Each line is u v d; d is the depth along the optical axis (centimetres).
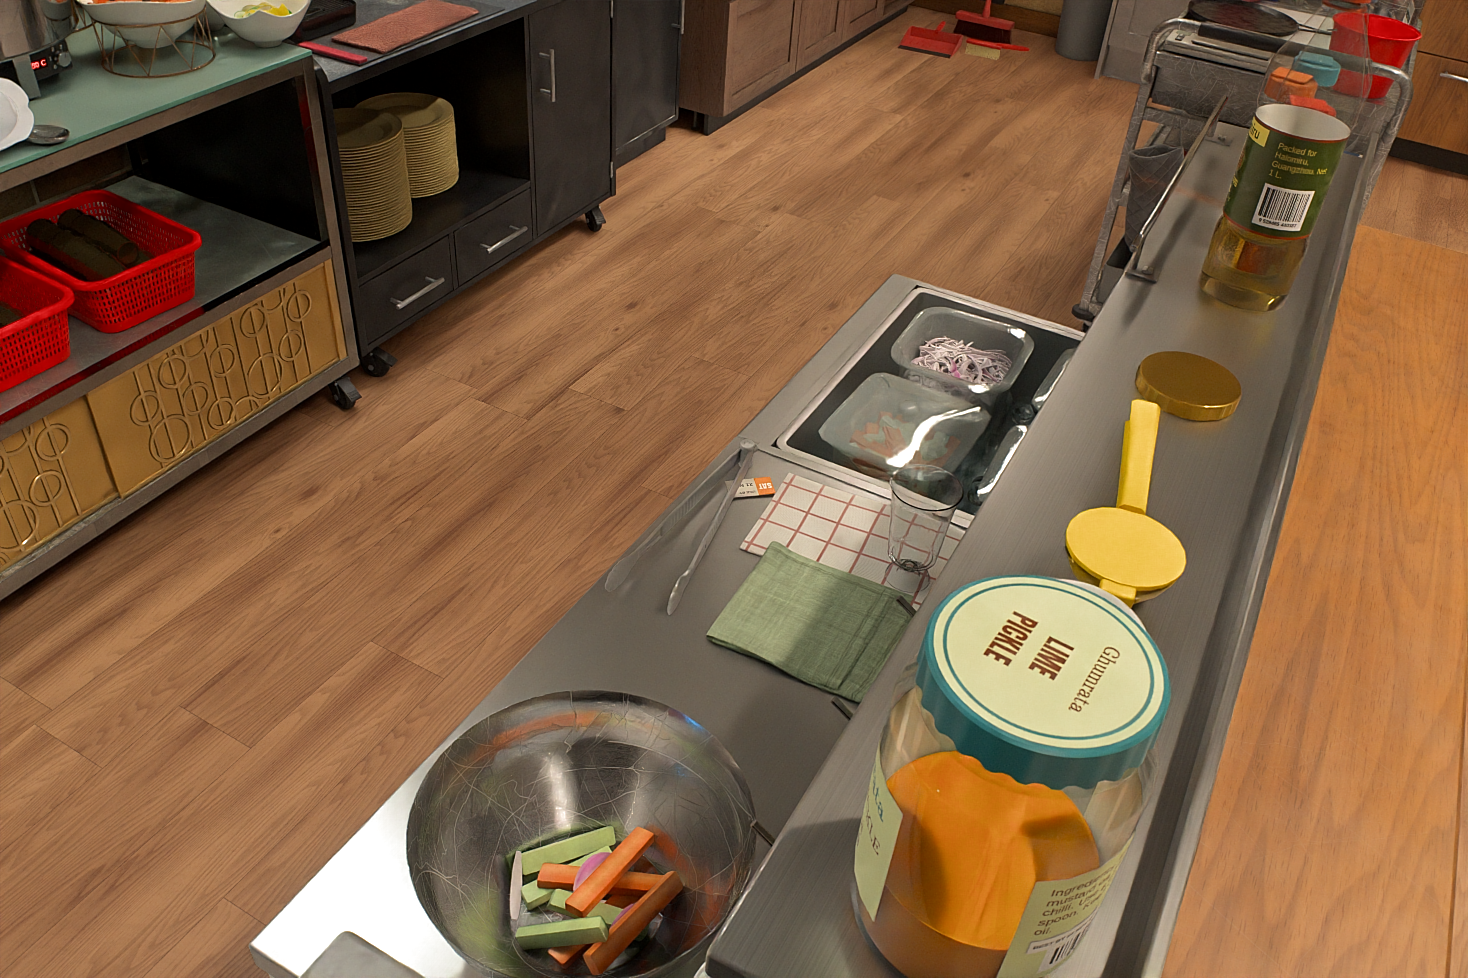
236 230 259.1
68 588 228.4
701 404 291.6
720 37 399.6
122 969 168.8
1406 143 452.6
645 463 271.6
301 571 236.6
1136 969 49.6
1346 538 91.4
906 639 66.0
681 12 383.1
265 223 262.5
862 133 437.0
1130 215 280.5
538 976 79.3
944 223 381.0
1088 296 303.0
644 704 89.4
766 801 95.0
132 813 189.6
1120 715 40.5
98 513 226.4
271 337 250.8
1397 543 91.3
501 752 88.6
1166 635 67.5
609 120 342.2
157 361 226.2
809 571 116.2
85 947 171.0
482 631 226.9
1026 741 39.4
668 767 90.0
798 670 105.8
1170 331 95.2
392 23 268.2
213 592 230.3
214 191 274.9
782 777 97.0
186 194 271.6
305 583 234.0
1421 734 75.8
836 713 102.8
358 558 240.6
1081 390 87.3
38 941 171.1
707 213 375.6
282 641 221.4
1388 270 129.5
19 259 225.6
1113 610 44.7
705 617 111.0
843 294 339.7
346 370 275.2
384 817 91.5
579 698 89.6
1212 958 62.3
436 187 302.8
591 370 300.5
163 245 237.0
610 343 311.1
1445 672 80.4
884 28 539.6
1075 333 156.8
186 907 177.3
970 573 70.6
